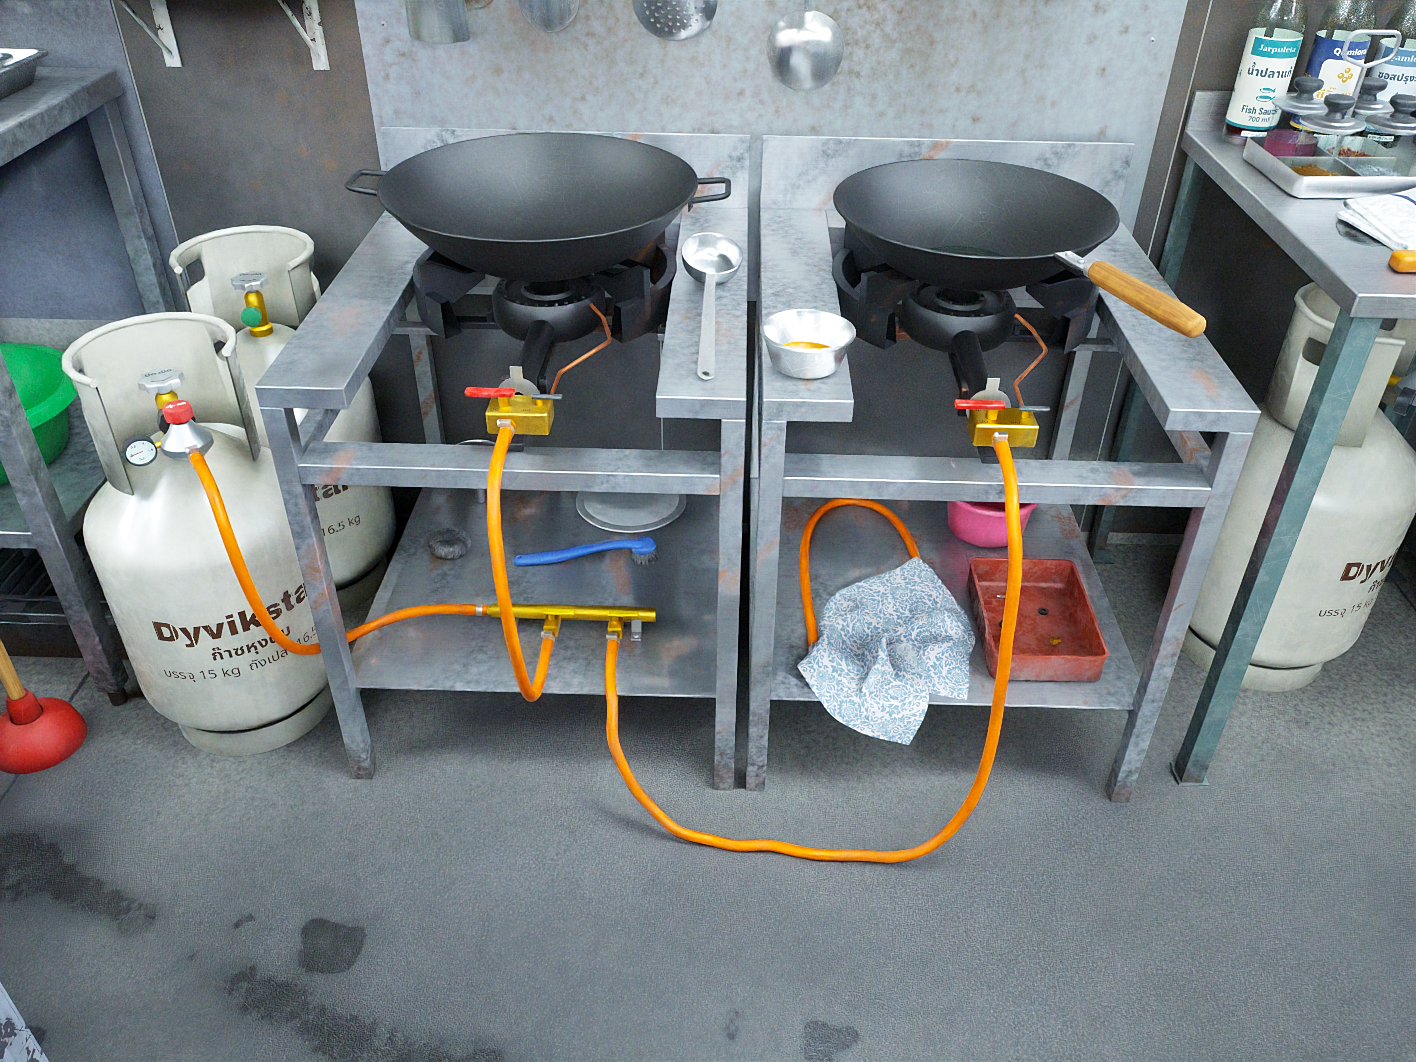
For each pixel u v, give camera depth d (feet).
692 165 6.115
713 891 5.343
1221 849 5.584
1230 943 5.154
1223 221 6.332
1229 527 6.062
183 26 5.874
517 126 6.114
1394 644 6.852
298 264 5.870
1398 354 5.332
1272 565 5.082
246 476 5.373
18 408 5.252
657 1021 4.807
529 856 5.492
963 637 5.855
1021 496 4.737
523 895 5.310
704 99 6.006
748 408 7.108
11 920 5.162
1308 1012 4.883
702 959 5.050
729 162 6.100
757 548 4.931
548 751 6.049
